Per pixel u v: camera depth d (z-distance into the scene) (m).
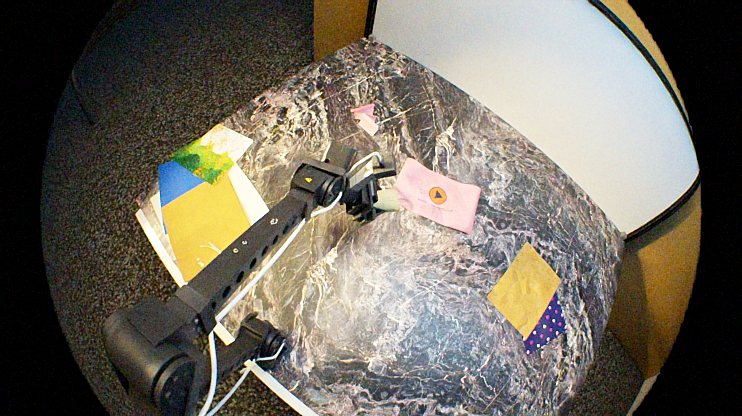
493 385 0.669
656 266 0.956
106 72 2.135
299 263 0.761
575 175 1.024
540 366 0.700
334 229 0.816
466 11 0.857
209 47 2.328
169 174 0.814
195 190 0.799
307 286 0.737
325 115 0.992
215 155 0.866
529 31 0.751
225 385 1.206
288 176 0.868
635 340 1.340
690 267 0.632
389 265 0.792
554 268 0.852
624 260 1.168
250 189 0.832
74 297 1.109
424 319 0.738
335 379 0.642
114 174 1.603
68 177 1.485
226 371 0.341
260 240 0.325
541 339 0.739
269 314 0.690
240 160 0.871
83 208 1.426
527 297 0.795
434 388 0.657
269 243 0.340
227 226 0.769
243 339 0.450
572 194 1.010
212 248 0.732
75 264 1.225
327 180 0.479
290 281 0.736
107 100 1.921
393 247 0.816
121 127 1.794
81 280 1.198
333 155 0.535
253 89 2.092
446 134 1.029
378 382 0.651
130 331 0.152
